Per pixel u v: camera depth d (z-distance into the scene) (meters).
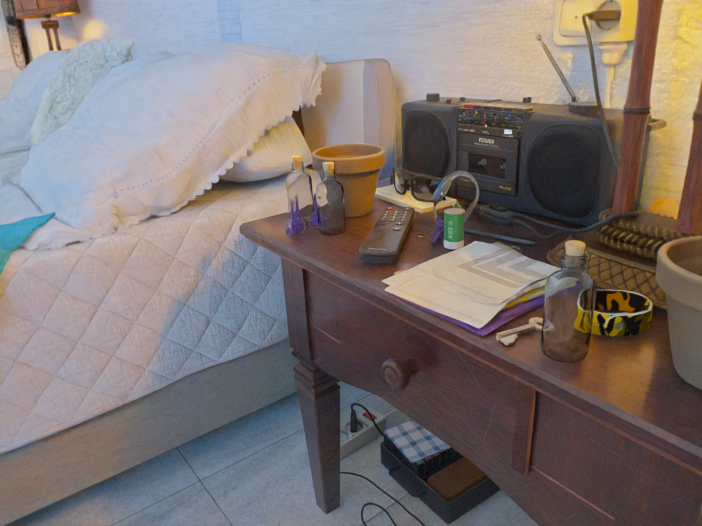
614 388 0.428
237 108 1.033
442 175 0.936
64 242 0.894
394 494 1.076
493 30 0.992
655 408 0.403
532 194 0.810
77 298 0.909
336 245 0.752
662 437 0.379
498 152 0.836
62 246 0.897
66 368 0.930
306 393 0.938
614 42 0.779
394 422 1.277
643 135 0.571
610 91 0.853
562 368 0.457
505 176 0.839
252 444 1.230
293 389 1.275
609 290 0.537
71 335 0.919
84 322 0.926
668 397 0.414
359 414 1.248
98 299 0.930
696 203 0.535
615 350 0.478
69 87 1.496
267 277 1.126
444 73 1.111
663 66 0.782
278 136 1.147
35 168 1.061
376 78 1.128
